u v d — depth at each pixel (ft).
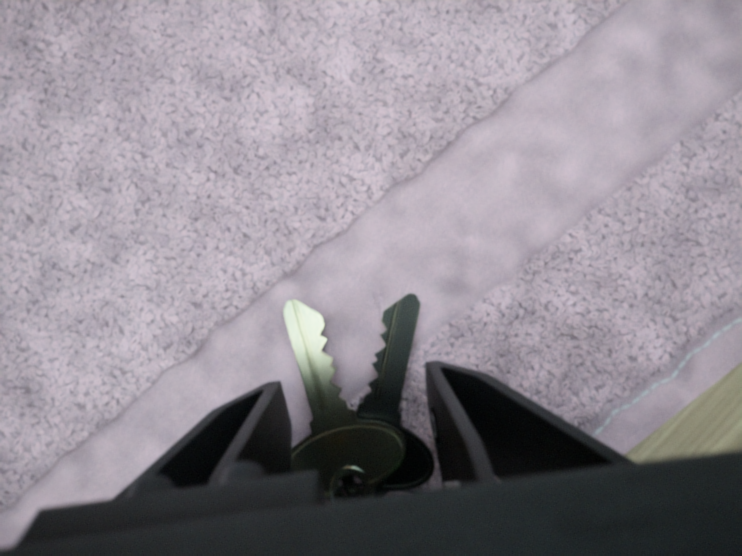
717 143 0.355
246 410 0.295
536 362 0.352
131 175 0.356
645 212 0.354
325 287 0.354
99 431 0.351
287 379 0.352
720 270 0.353
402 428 0.338
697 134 0.356
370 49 0.358
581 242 0.354
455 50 0.358
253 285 0.354
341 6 0.359
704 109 0.356
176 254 0.354
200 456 0.266
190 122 0.357
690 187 0.355
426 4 0.359
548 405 0.351
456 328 0.353
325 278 0.354
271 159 0.356
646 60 0.357
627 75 0.357
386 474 0.327
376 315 0.353
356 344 0.352
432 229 0.354
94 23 0.359
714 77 0.357
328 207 0.355
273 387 0.307
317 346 0.338
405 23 0.358
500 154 0.356
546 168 0.355
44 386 0.352
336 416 0.333
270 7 0.359
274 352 0.352
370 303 0.353
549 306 0.353
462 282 0.353
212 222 0.355
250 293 0.354
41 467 0.351
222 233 0.355
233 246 0.354
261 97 0.357
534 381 0.351
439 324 0.353
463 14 0.358
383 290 0.353
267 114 0.357
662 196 0.355
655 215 0.354
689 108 0.356
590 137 0.356
